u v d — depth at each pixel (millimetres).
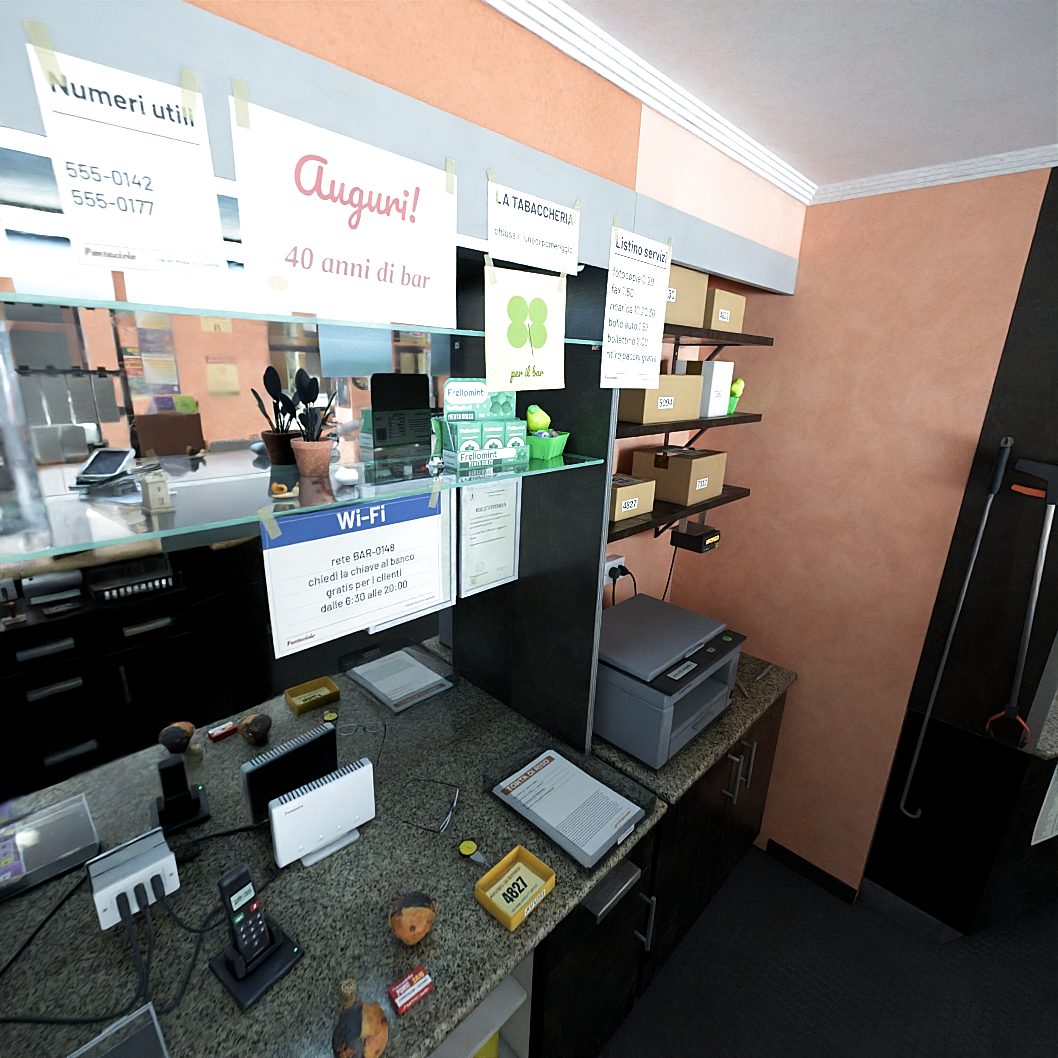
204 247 601
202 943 970
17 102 481
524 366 976
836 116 1169
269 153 625
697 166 1225
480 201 839
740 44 922
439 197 788
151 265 570
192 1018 860
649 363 1253
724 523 2043
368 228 725
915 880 1844
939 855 1779
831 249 1646
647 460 1694
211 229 602
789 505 1867
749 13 841
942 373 1516
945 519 1571
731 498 1807
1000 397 1442
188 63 557
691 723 1495
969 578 1539
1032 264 1356
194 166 579
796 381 1781
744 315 1857
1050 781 1644
